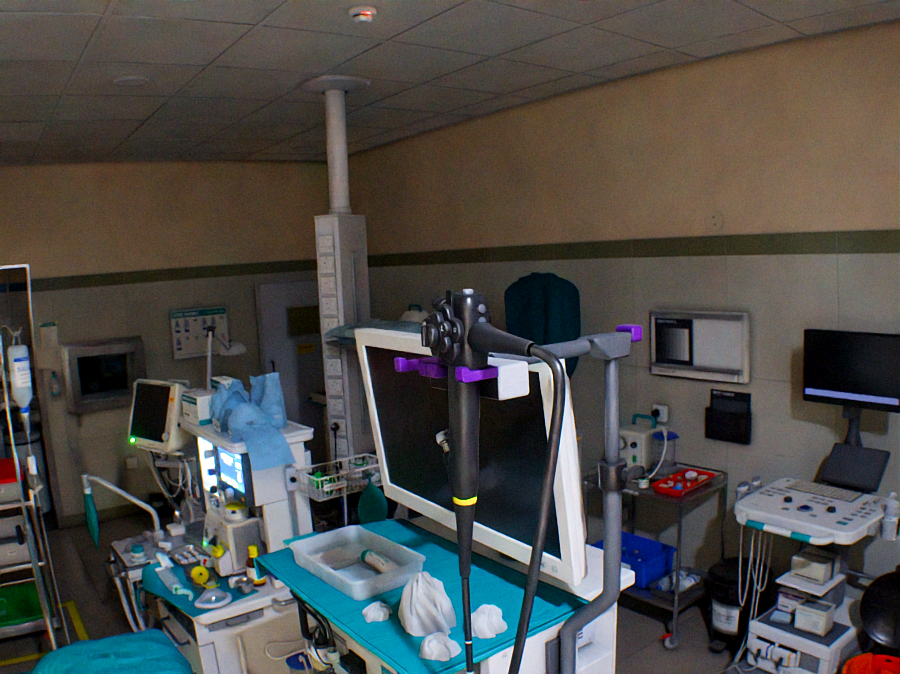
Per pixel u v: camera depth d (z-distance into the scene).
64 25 2.259
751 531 3.382
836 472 2.702
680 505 3.122
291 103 4.014
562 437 1.081
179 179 5.660
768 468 3.288
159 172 5.552
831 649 2.369
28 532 2.012
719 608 3.143
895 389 2.478
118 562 2.680
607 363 1.011
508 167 4.603
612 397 1.013
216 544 2.599
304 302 6.091
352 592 1.272
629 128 3.790
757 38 2.953
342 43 2.938
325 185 6.493
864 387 2.596
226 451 2.262
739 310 3.361
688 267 3.581
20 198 4.872
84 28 2.329
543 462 1.127
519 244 4.595
